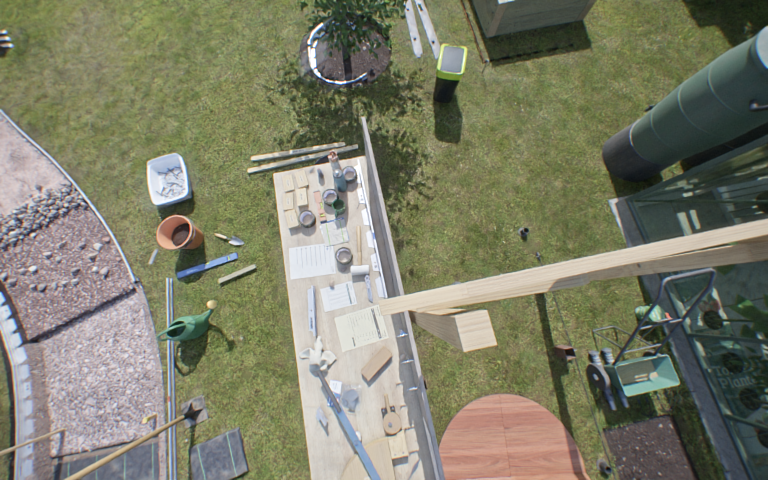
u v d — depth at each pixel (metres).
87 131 3.158
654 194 2.712
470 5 3.496
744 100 1.874
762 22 3.349
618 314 2.600
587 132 3.050
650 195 2.710
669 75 3.203
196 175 3.010
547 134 3.053
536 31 3.383
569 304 2.624
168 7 3.574
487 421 2.396
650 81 3.189
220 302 2.685
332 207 1.986
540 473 2.300
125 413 2.616
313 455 1.628
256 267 2.752
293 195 2.008
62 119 3.206
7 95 3.298
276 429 2.419
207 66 3.342
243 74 3.305
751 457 2.215
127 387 2.636
